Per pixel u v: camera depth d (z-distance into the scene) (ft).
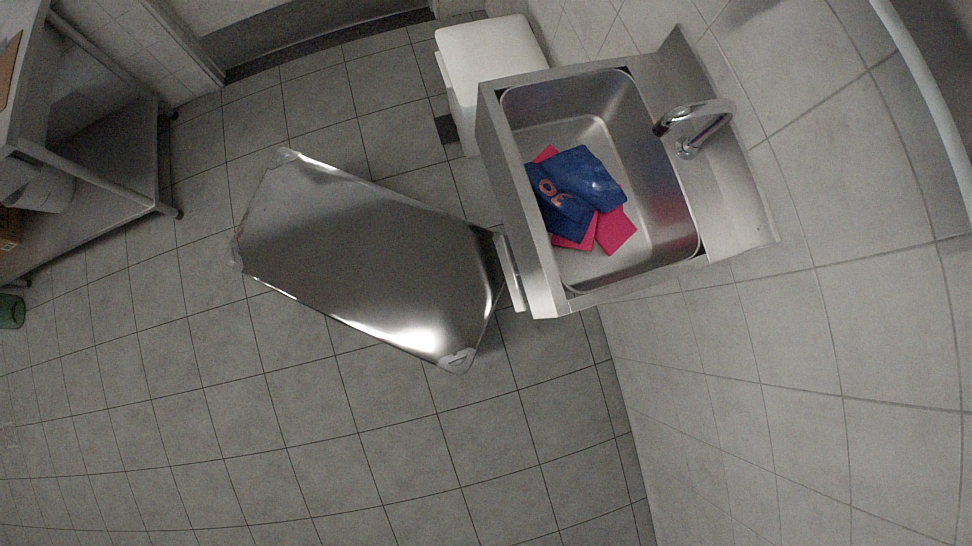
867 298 1.199
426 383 4.640
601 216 2.402
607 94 2.343
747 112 1.647
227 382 4.603
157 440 4.439
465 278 3.679
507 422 4.578
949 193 0.747
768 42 1.346
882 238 1.077
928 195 0.834
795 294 1.644
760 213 1.740
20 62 2.118
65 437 4.363
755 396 2.104
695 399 2.885
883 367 1.138
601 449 4.526
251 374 4.620
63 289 4.732
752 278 1.965
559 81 2.131
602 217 2.402
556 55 3.668
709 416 2.704
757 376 2.061
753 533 2.196
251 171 5.021
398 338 3.592
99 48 3.440
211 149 5.074
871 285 1.169
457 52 3.579
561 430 4.564
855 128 1.077
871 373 1.206
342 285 3.658
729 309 2.242
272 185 3.801
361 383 4.630
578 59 3.256
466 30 3.616
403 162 5.045
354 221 3.750
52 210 4.045
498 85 2.085
